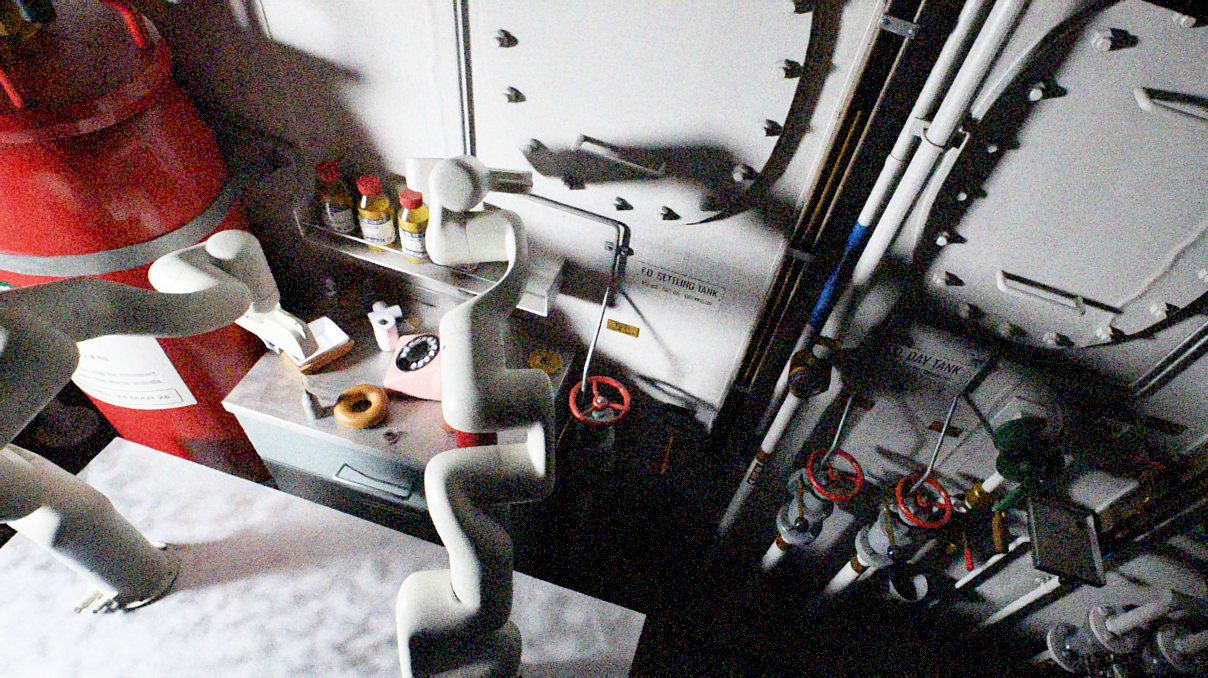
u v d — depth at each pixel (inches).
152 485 51.07
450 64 43.30
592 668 50.22
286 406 52.15
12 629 43.52
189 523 49.99
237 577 48.47
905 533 62.82
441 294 60.20
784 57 37.57
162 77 40.28
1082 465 60.29
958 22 34.18
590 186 46.92
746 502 77.10
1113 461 59.04
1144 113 35.93
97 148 38.65
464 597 35.52
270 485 66.16
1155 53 33.72
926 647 88.58
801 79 38.90
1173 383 51.00
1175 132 36.34
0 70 33.50
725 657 81.99
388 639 48.24
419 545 52.91
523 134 44.83
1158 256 42.06
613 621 52.74
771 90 39.15
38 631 43.79
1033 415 56.04
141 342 47.43
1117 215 40.57
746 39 37.26
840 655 85.26
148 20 42.11
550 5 38.03
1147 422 54.55
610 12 37.65
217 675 44.54
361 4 41.47
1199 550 66.36
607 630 52.20
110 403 52.34
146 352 48.23
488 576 34.97
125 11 38.63
